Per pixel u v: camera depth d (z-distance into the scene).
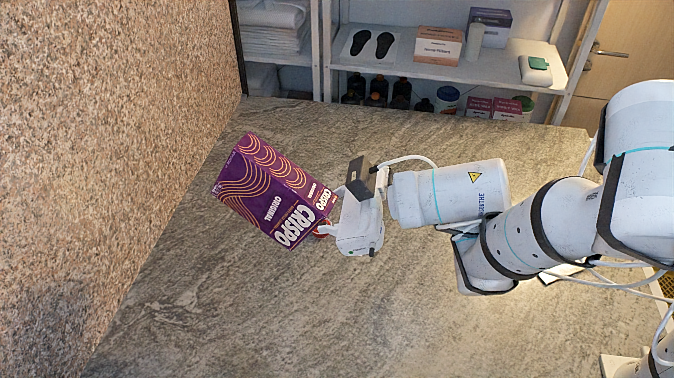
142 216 1.094
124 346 0.959
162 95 1.120
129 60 0.961
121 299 1.038
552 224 0.520
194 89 1.295
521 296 1.064
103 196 0.928
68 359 0.864
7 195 0.678
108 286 0.980
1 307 0.686
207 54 1.352
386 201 1.301
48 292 0.792
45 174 0.755
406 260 1.143
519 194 1.327
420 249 1.170
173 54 1.148
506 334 0.990
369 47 1.729
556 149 1.492
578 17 1.776
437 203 0.731
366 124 1.585
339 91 2.249
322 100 2.114
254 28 1.674
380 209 0.813
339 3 1.912
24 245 0.724
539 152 1.479
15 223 0.700
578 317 1.021
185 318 1.014
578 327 1.001
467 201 0.715
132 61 0.972
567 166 1.426
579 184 0.527
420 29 1.684
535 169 1.413
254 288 1.077
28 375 0.757
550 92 1.577
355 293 1.069
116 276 1.008
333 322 1.012
